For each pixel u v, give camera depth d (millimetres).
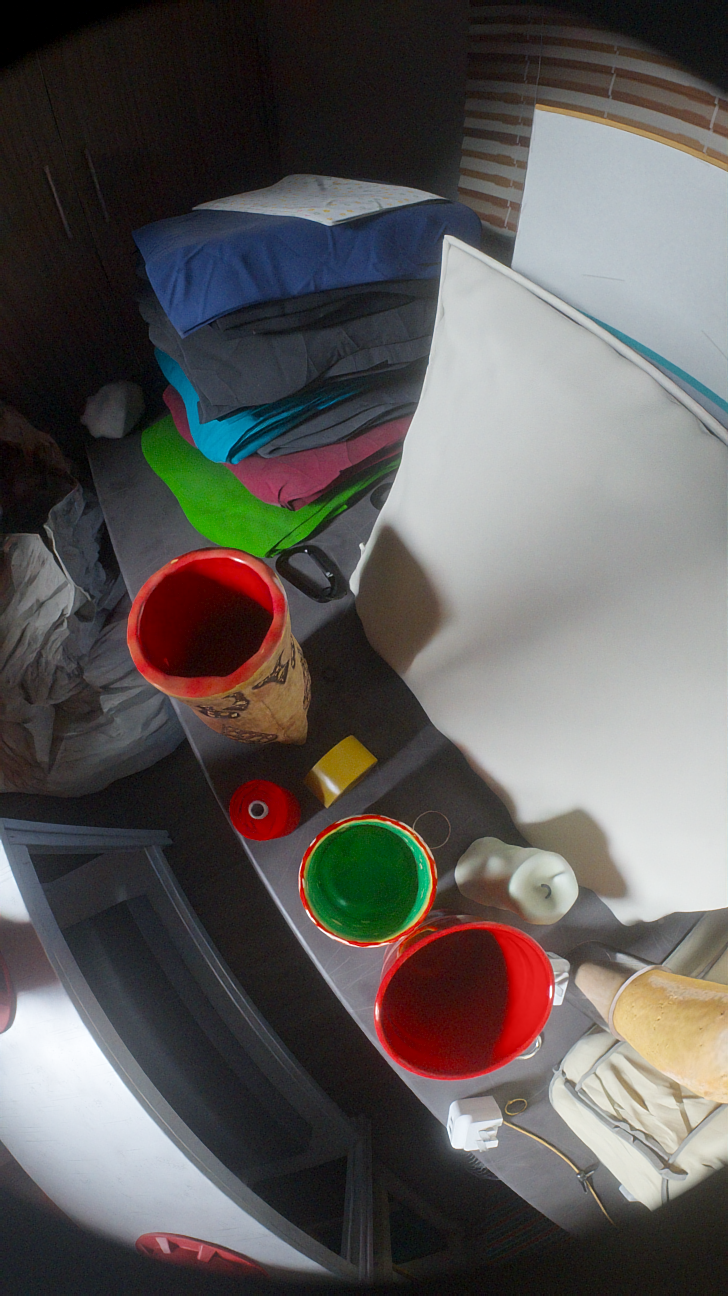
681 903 204
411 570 303
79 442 1060
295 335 308
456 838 319
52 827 548
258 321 275
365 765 302
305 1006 795
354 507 464
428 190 477
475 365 213
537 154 146
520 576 225
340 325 317
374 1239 252
